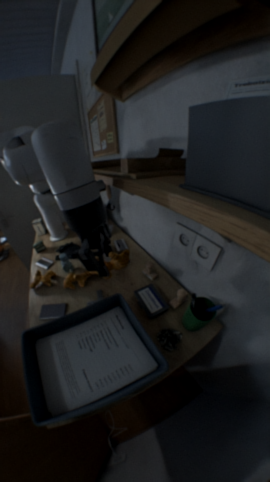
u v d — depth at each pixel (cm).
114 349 29.9
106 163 37.2
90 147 82.9
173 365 25.7
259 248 6.3
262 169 6.1
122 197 67.7
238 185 8.2
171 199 12.0
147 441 29.2
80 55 38.0
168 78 18.5
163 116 26.2
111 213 93.2
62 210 19.7
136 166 19.7
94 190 19.4
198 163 10.4
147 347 30.0
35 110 57.5
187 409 44.5
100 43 23.0
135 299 43.5
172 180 17.1
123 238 74.2
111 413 52.4
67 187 16.8
